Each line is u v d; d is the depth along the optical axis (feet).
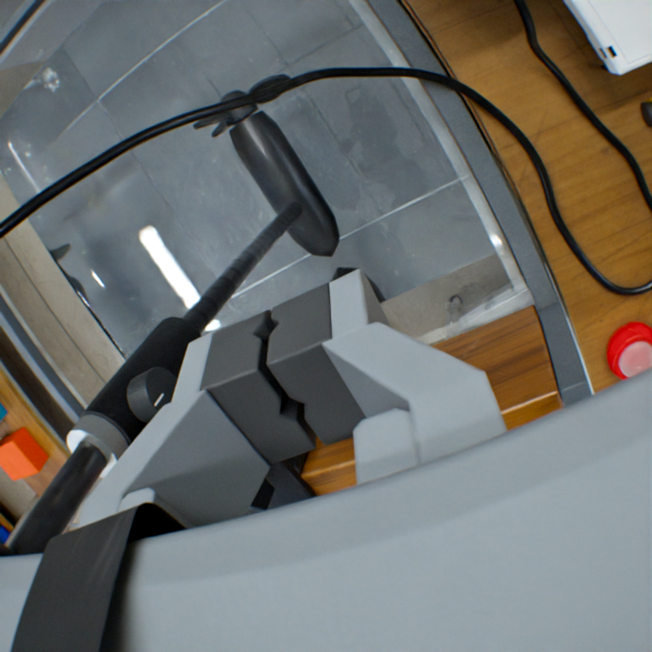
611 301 1.588
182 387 0.237
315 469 1.559
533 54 1.235
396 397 0.172
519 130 1.332
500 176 1.404
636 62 0.893
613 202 1.414
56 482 1.038
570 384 1.235
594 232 1.482
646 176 1.337
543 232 1.524
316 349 0.219
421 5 1.226
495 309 1.696
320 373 0.226
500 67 1.283
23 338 2.176
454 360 0.168
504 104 1.342
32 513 0.945
